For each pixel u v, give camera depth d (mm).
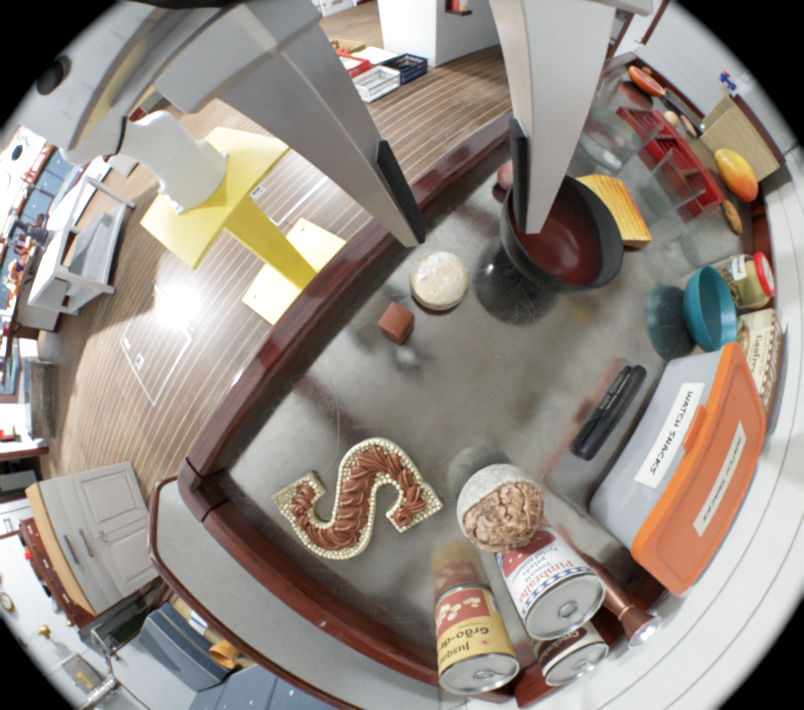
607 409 247
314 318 240
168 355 1263
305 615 229
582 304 262
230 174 456
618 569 243
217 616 235
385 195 55
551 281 195
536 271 197
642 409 252
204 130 1348
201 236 453
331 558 269
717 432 139
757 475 132
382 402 272
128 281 1321
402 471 255
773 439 123
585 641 149
